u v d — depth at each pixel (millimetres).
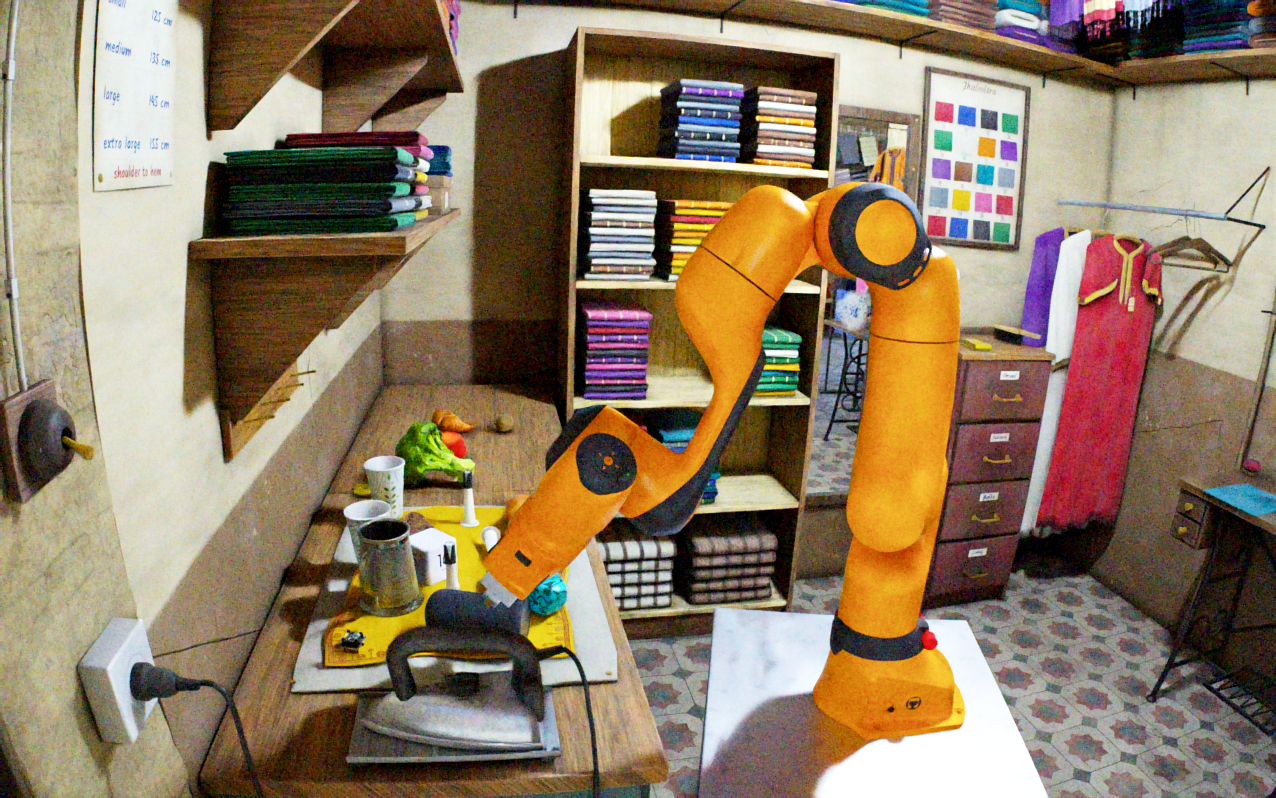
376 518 1149
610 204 2135
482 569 1236
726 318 810
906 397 842
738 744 910
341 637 1000
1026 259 2809
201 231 826
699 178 2464
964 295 2789
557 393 2540
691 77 2371
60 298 514
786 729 939
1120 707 2051
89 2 490
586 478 758
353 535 1158
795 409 2509
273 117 1096
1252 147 2052
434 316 2416
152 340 696
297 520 1287
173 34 674
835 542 2951
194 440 813
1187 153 2362
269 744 780
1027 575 2978
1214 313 2300
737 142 2352
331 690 892
